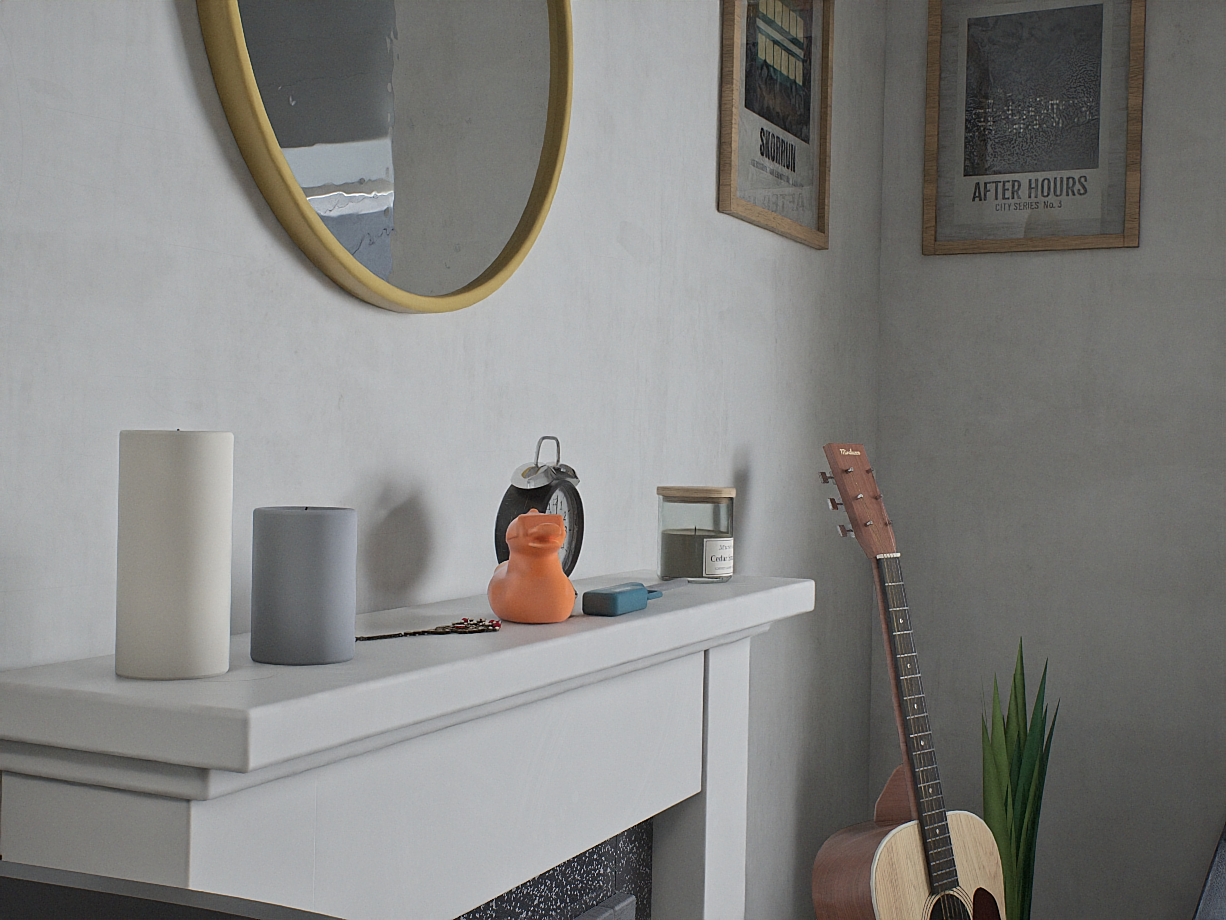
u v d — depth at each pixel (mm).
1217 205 2447
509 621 1220
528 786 1228
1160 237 2486
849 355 2543
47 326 979
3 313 948
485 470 1478
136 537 899
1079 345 2542
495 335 1489
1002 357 2599
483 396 1471
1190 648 2465
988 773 2320
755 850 2187
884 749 2692
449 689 985
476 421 1461
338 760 957
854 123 2537
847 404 2540
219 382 1128
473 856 1153
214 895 620
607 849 1489
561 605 1206
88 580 1016
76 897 627
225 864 889
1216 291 2448
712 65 1974
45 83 974
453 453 1424
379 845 1040
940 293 2647
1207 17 2455
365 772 1022
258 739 813
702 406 1971
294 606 964
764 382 2177
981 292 2616
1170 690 2479
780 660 2266
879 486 2696
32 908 636
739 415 2091
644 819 1435
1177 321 2474
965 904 2014
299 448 1215
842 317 2503
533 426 1563
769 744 2231
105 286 1024
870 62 2611
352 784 1009
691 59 1911
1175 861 2476
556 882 1393
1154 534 2489
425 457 1381
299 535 963
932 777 2013
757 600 1498
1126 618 2509
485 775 1166
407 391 1353
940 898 1980
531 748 1231
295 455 1211
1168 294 2480
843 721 2559
